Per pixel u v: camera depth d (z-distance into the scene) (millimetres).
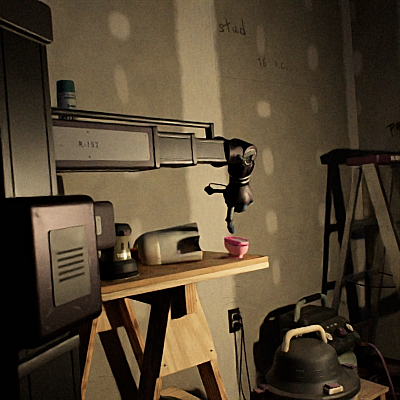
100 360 1893
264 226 2450
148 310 2030
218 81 2293
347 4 2920
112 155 948
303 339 1747
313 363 1606
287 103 2577
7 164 530
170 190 2112
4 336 524
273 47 2525
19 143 551
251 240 2394
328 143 2776
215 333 2242
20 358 531
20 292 514
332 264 2768
